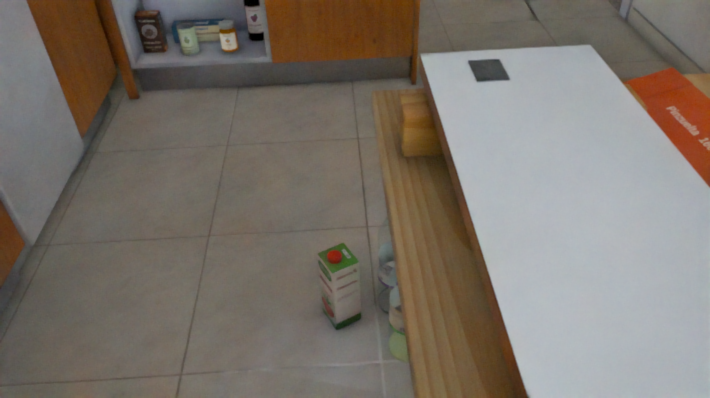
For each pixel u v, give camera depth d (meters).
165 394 1.257
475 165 0.429
